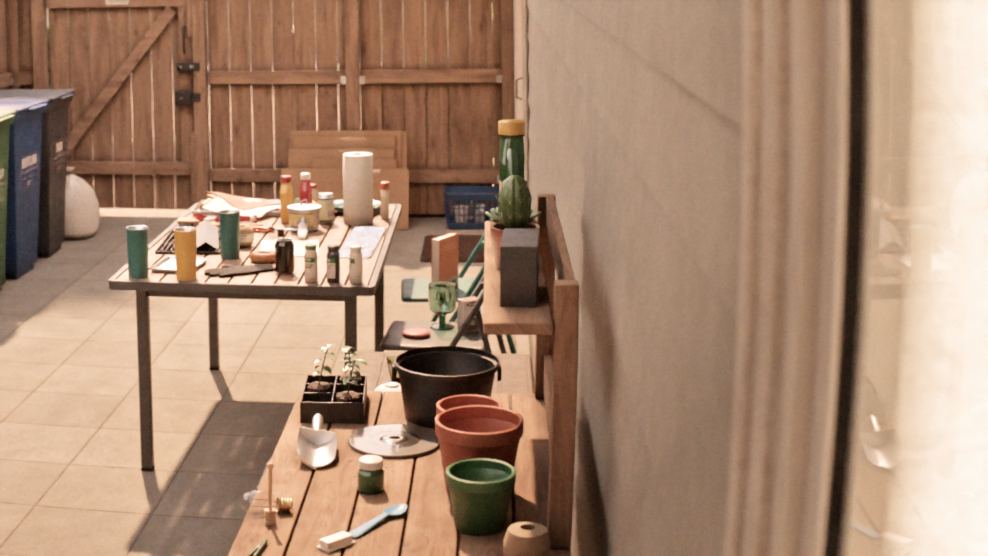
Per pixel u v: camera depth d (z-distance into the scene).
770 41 0.861
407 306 7.005
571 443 2.098
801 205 0.812
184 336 6.587
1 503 4.533
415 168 9.284
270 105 9.484
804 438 0.816
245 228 5.170
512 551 2.038
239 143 9.544
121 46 9.684
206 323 6.814
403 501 2.353
